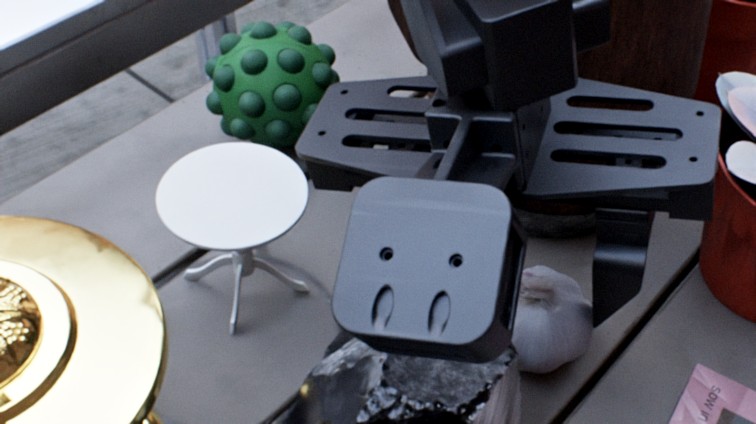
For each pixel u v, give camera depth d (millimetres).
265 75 455
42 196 459
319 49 481
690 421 423
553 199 344
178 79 1602
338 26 575
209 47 1258
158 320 309
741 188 448
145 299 313
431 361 309
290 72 458
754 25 513
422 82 367
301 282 440
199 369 410
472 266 259
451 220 264
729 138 466
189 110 511
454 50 278
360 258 265
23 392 277
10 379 279
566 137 337
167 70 1612
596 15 291
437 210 266
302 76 462
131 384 292
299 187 402
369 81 371
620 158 349
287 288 444
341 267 265
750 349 459
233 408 400
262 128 465
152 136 494
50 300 298
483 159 301
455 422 300
